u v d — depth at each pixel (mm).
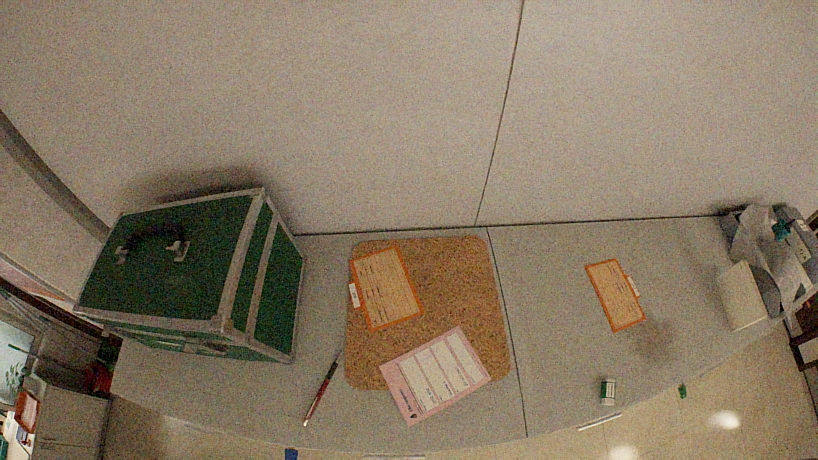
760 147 328
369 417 344
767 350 1195
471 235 540
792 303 332
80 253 429
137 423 1179
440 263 498
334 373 384
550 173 439
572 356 382
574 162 417
